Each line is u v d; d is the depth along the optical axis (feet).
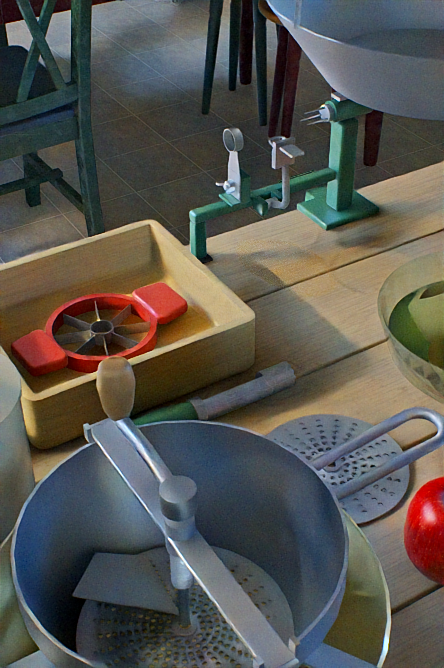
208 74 10.332
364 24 2.556
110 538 2.232
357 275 3.556
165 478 1.883
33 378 3.045
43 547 2.072
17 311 3.319
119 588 2.064
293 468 2.133
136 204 9.130
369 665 1.910
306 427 2.918
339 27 2.512
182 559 1.876
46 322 3.270
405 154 9.875
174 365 2.941
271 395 3.045
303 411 2.987
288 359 3.183
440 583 2.444
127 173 9.598
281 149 3.361
